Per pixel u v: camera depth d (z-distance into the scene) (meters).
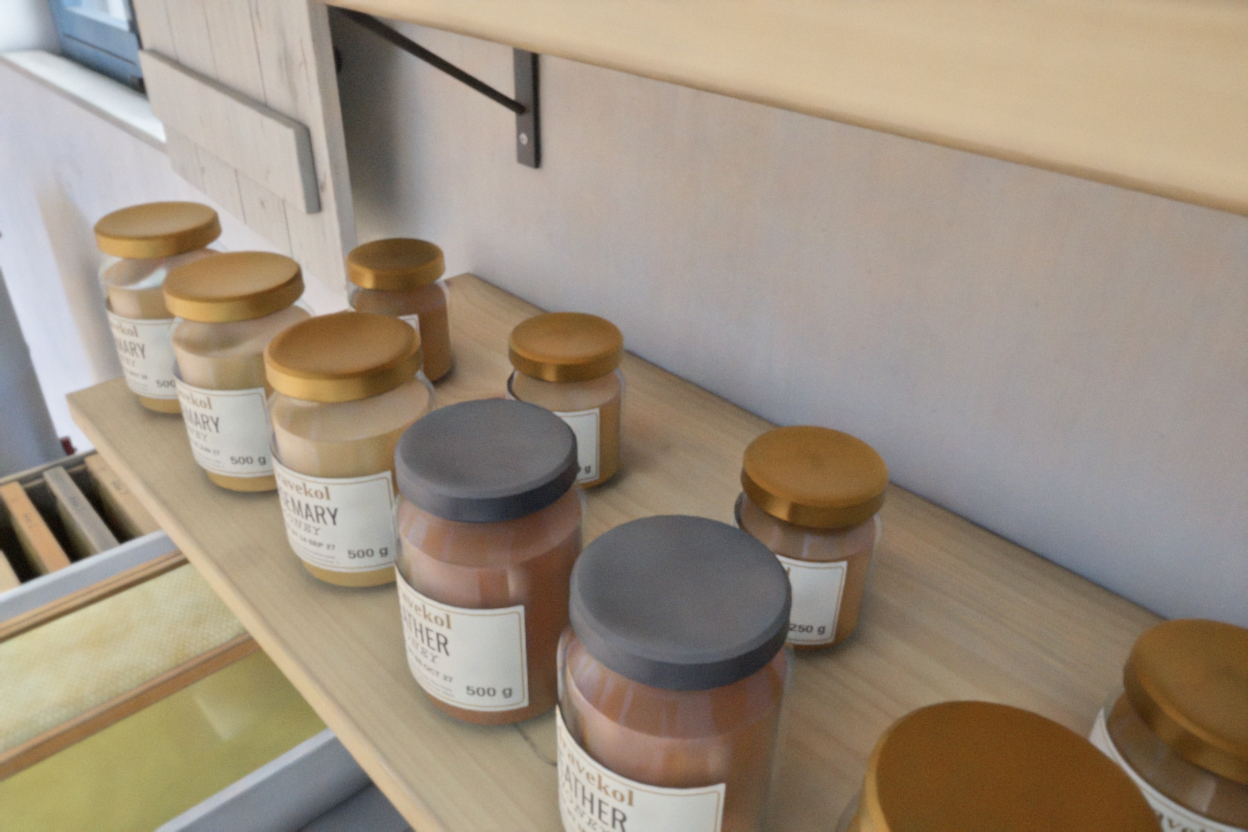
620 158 0.620
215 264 0.498
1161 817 0.298
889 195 0.484
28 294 2.347
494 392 0.623
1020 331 0.457
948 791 0.225
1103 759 0.233
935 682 0.411
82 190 1.636
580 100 0.630
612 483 0.536
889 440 0.537
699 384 0.639
